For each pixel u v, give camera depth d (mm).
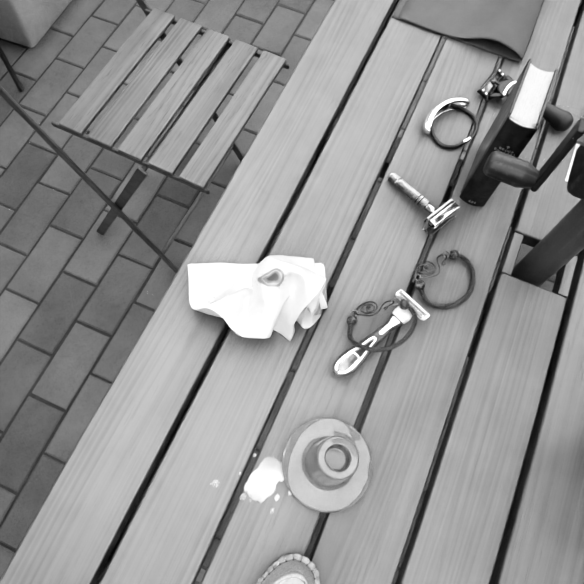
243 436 573
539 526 550
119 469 557
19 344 1359
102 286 1425
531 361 616
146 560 526
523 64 784
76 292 1417
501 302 642
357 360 600
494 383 604
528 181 540
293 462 556
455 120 741
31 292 1413
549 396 603
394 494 557
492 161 542
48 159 1568
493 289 660
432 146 723
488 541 543
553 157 509
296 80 758
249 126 1636
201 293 615
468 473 567
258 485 555
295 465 554
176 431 634
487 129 737
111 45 1739
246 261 650
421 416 588
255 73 1107
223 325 620
